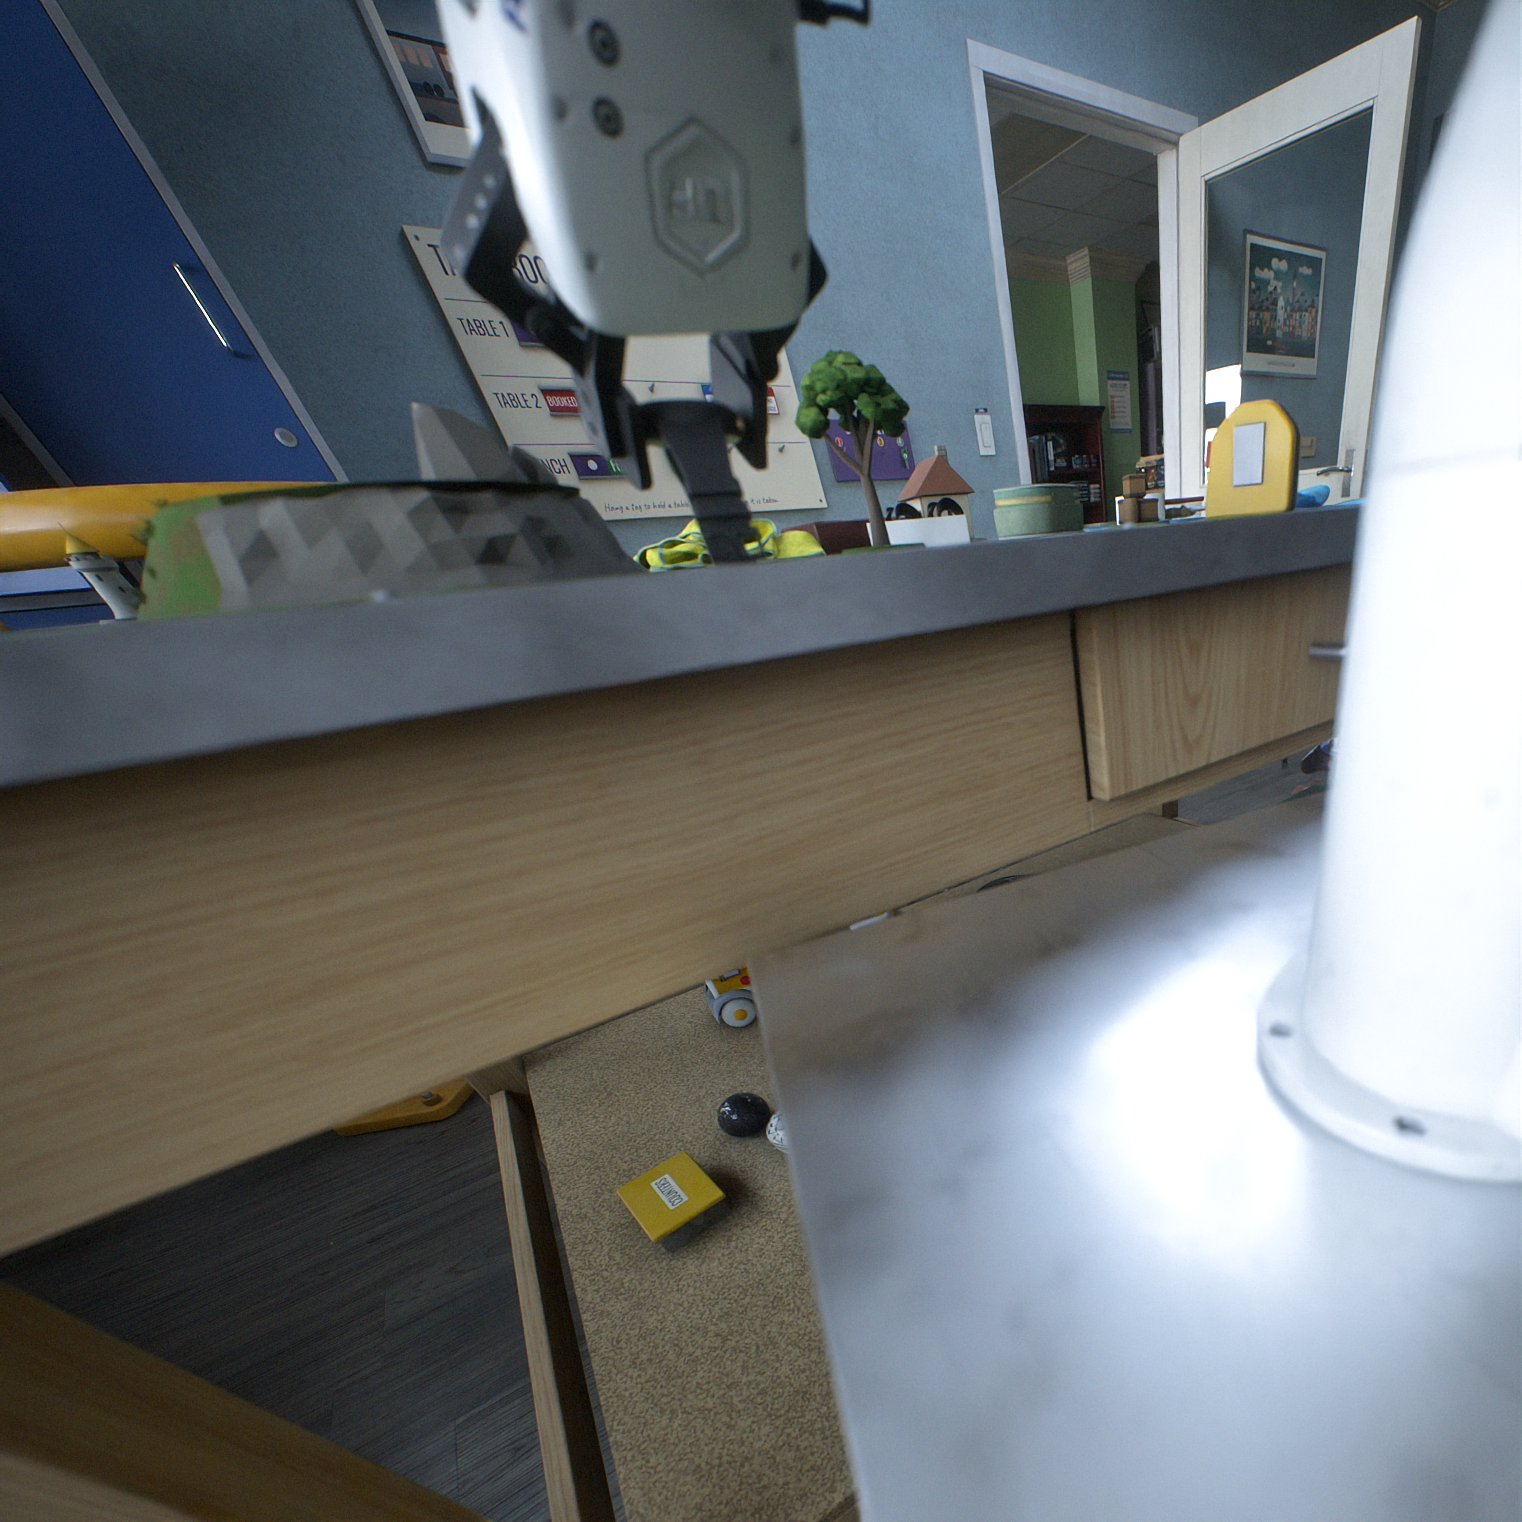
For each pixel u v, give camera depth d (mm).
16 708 149
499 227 222
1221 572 355
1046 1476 134
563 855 271
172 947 215
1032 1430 141
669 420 294
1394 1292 159
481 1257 1126
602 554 382
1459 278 109
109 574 708
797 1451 631
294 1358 1002
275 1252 1169
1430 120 3218
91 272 1155
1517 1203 176
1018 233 5112
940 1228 184
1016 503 633
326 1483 338
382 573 313
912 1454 139
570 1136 1011
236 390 1289
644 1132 1006
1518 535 115
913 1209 190
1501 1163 177
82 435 1210
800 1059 250
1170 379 3063
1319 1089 202
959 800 377
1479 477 115
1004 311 2426
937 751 356
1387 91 2152
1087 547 299
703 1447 640
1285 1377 145
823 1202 194
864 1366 154
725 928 324
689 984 324
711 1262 810
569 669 205
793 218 258
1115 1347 154
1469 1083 181
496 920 266
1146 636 392
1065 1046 245
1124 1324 158
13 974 198
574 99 198
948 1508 130
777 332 303
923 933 324
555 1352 761
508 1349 987
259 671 168
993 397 2532
